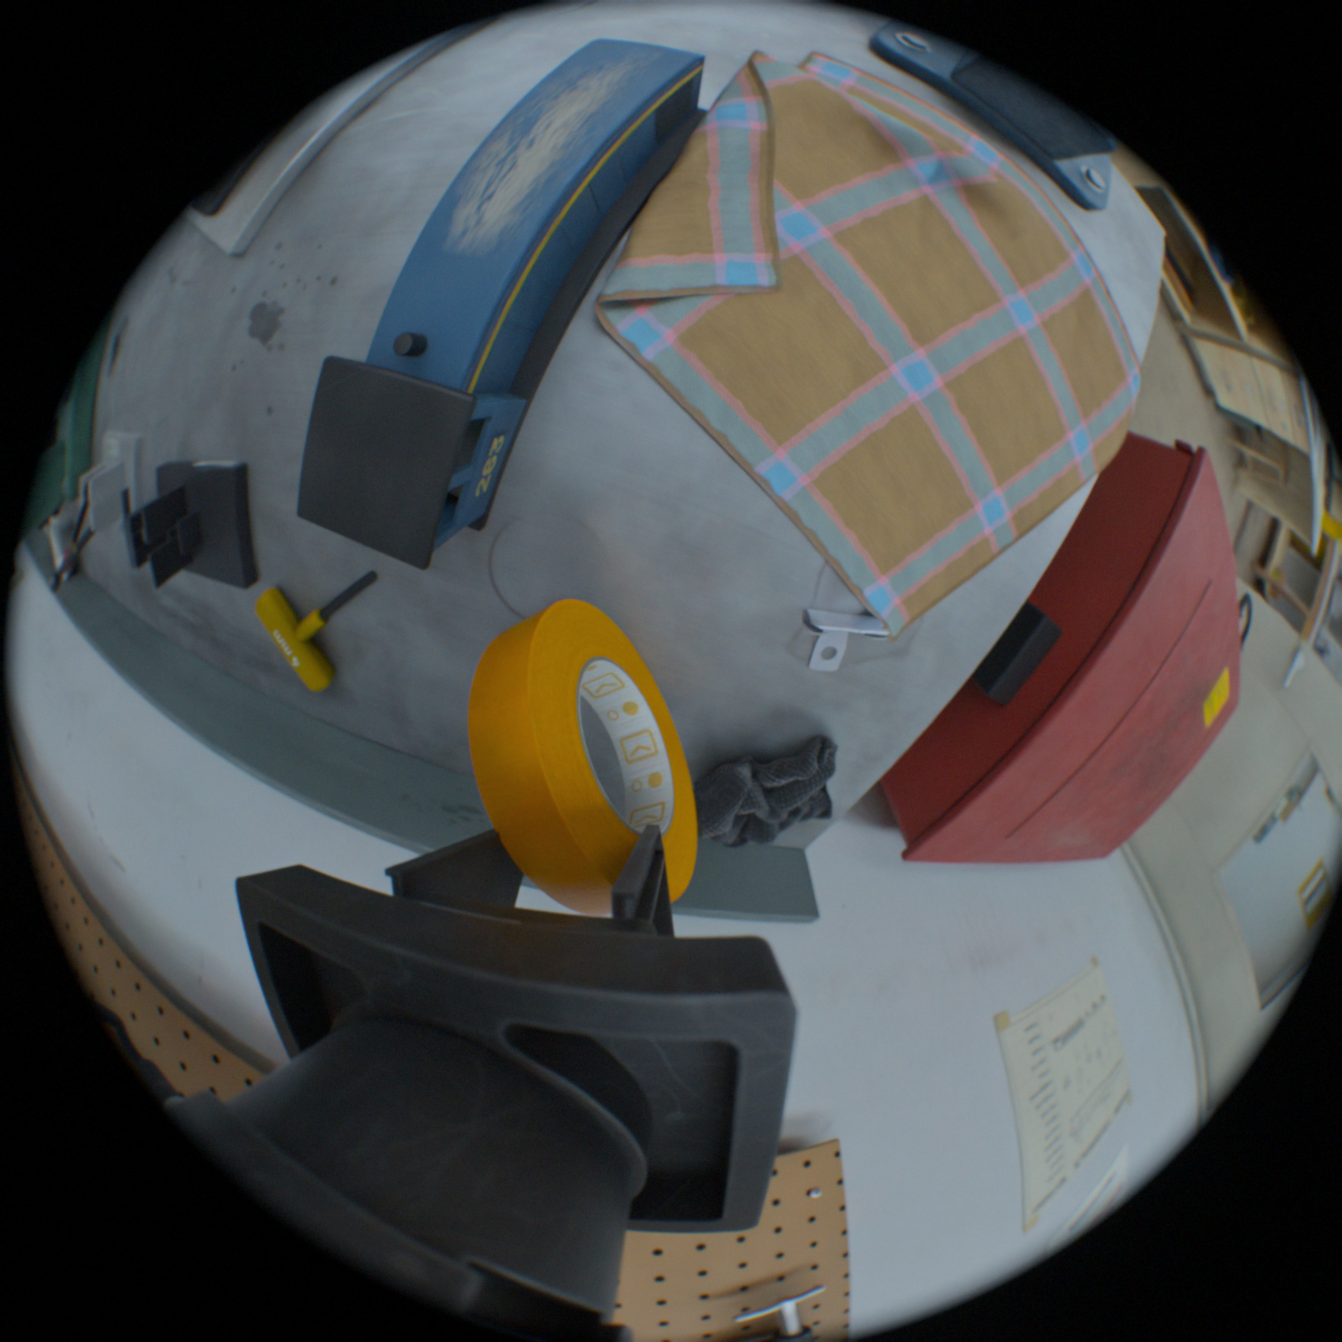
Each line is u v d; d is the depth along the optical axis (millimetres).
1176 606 173
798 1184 114
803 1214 92
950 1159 129
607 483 173
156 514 91
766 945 54
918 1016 261
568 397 148
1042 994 299
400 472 102
